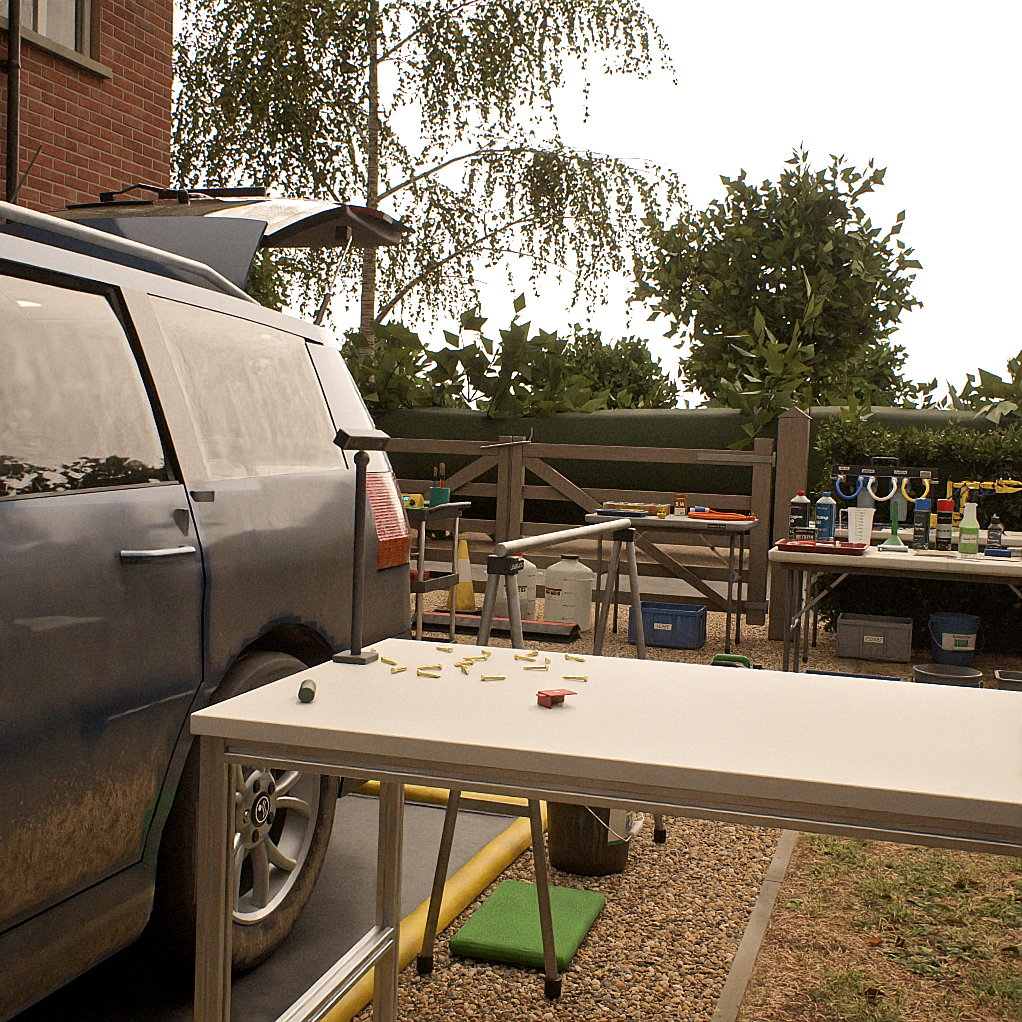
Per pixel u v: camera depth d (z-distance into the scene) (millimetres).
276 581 2555
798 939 2870
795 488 7377
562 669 2075
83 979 2510
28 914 1896
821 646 7294
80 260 2237
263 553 2501
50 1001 2409
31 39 7211
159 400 2306
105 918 2095
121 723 2058
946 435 7417
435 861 3292
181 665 2226
